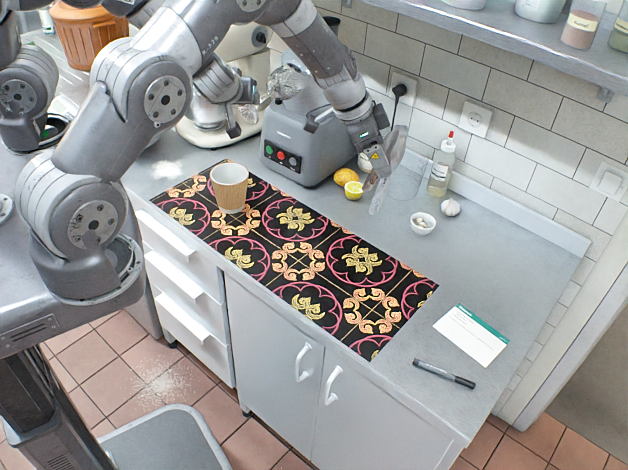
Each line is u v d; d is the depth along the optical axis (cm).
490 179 139.9
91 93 50.9
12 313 55.9
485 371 102.5
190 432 153.9
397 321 111.0
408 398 98.0
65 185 49.0
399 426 107.6
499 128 129.9
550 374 161.7
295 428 150.0
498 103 126.5
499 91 124.6
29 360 82.2
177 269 148.2
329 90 79.3
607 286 131.6
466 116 133.4
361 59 148.5
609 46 90.1
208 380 195.6
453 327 110.7
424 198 145.5
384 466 123.0
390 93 146.3
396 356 104.2
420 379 100.4
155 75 49.8
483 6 98.8
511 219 140.0
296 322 112.7
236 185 126.8
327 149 140.1
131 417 180.9
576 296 140.1
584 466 175.8
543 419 190.6
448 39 126.5
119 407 183.9
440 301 116.4
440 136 143.9
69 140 50.6
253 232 129.7
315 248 126.8
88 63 194.7
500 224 139.0
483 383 100.3
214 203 137.4
